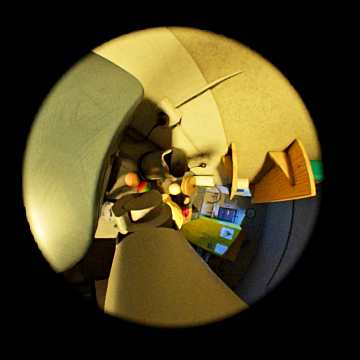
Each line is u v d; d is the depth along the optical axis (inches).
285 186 5.77
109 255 28.01
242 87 2.93
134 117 9.87
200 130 10.30
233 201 67.91
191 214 32.84
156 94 5.98
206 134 10.70
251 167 14.73
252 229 45.54
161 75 3.80
